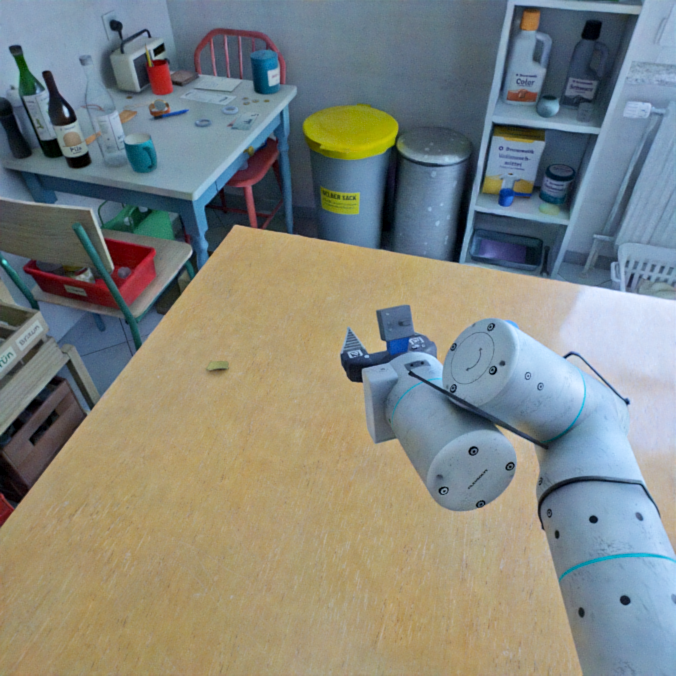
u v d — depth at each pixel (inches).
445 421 22.26
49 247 55.68
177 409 40.19
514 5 67.67
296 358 43.69
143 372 42.75
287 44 87.28
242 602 30.67
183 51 93.48
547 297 48.68
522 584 31.26
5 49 63.39
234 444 38.03
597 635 17.54
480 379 21.42
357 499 35.04
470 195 95.34
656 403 40.30
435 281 50.34
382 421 26.63
